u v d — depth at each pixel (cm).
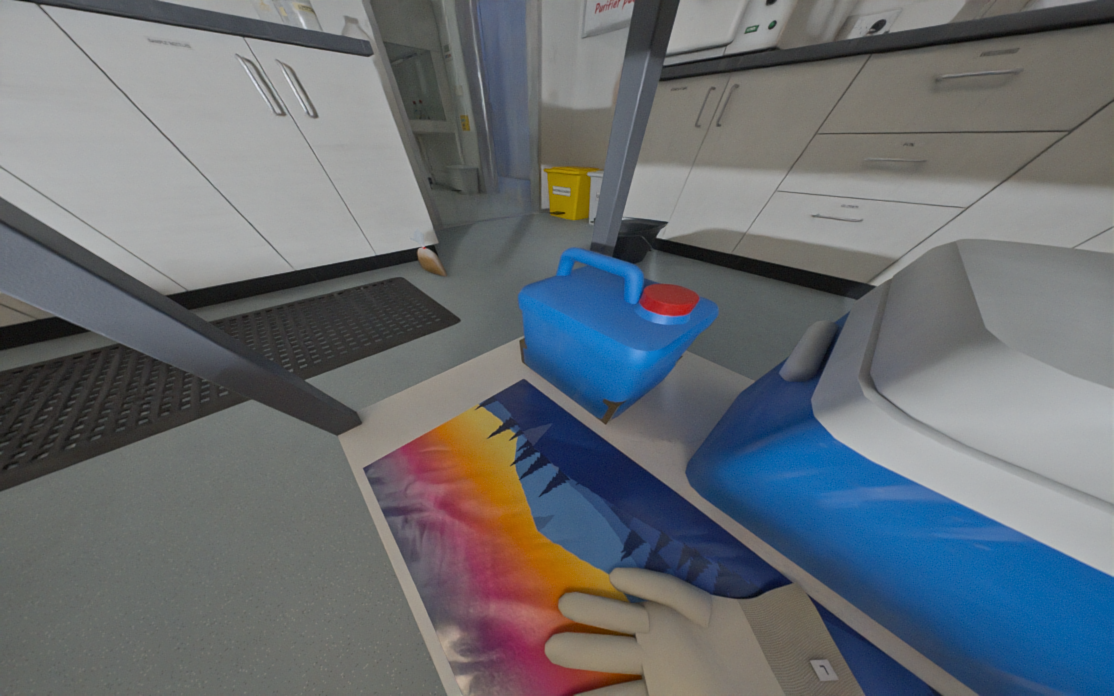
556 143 202.0
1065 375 9.1
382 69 122.0
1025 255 18.4
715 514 31.6
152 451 52.9
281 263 99.6
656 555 28.3
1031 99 61.6
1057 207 66.8
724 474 26.6
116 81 59.7
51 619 34.3
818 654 22.3
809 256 105.7
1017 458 10.4
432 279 120.6
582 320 29.7
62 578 37.5
